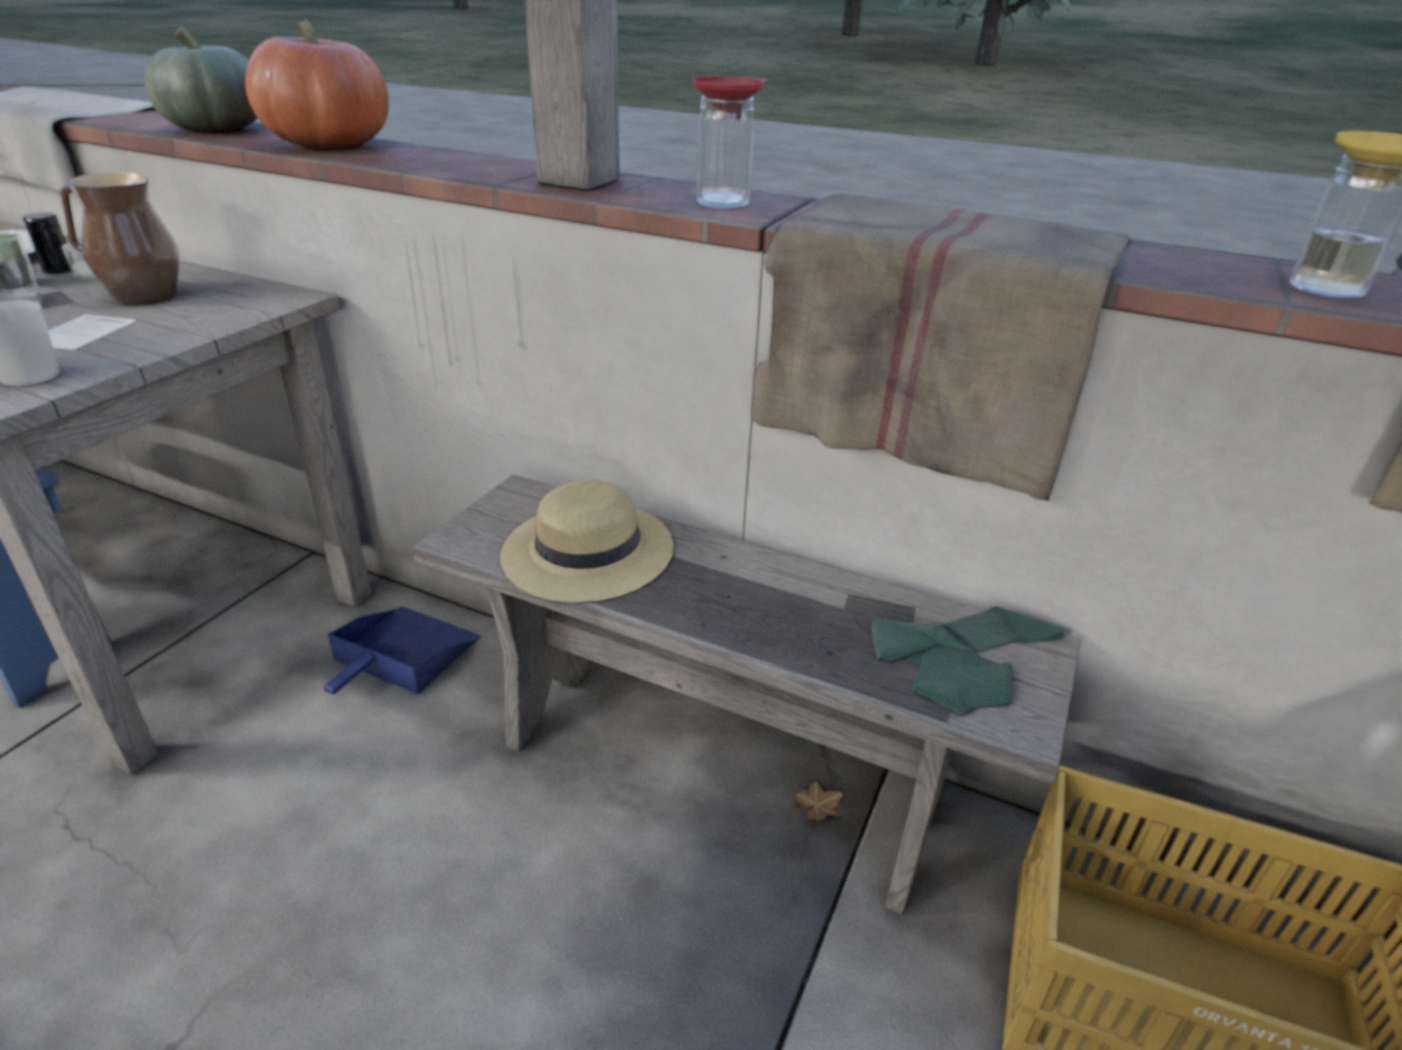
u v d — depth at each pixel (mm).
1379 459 1123
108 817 1581
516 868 1518
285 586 2166
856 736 1482
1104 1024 1170
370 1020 1295
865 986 1361
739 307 1415
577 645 1688
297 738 1752
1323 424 1132
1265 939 1396
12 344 1306
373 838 1560
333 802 1623
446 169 1601
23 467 1341
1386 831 1365
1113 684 1450
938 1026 1313
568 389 1654
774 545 1619
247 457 2221
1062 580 1399
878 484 1461
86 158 1936
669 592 1455
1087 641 1432
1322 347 1091
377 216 1653
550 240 1511
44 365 1357
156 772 1670
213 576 2191
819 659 1326
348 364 1888
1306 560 1222
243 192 1776
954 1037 1300
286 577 2197
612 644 1642
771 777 1705
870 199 1442
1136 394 1214
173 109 1767
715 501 1630
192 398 1590
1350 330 1060
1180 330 1151
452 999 1325
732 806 1643
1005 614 1409
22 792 1621
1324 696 1304
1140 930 1440
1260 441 1174
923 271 1234
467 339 1704
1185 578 1310
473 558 1520
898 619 1413
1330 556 1206
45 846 1526
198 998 1315
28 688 1804
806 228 1296
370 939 1401
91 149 1915
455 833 1575
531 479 1813
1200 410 1188
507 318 1635
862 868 1539
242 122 1836
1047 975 1158
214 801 1617
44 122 1887
